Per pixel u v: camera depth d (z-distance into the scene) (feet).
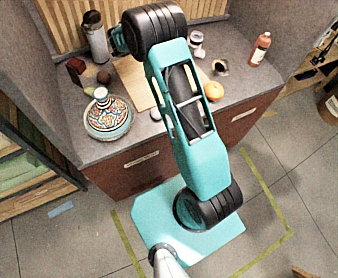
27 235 4.154
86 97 2.637
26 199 3.916
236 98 2.843
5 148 2.232
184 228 1.939
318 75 6.683
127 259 4.221
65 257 4.060
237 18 3.512
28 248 4.028
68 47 2.733
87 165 2.272
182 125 1.214
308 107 6.795
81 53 2.930
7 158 2.285
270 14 2.803
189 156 1.203
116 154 2.401
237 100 2.828
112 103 2.180
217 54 3.243
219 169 1.279
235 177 5.345
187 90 1.160
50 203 4.584
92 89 2.552
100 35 2.443
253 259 4.395
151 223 1.940
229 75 3.040
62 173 3.429
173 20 0.993
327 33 2.274
